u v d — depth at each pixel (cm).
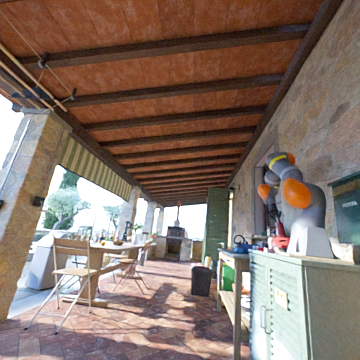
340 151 128.5
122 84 223.4
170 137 335.3
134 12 154.9
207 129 330.7
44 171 214.7
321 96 155.6
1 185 189.7
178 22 164.6
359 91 117.0
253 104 276.7
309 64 178.0
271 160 142.7
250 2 154.7
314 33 161.3
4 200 185.2
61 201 1430.9
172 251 903.0
